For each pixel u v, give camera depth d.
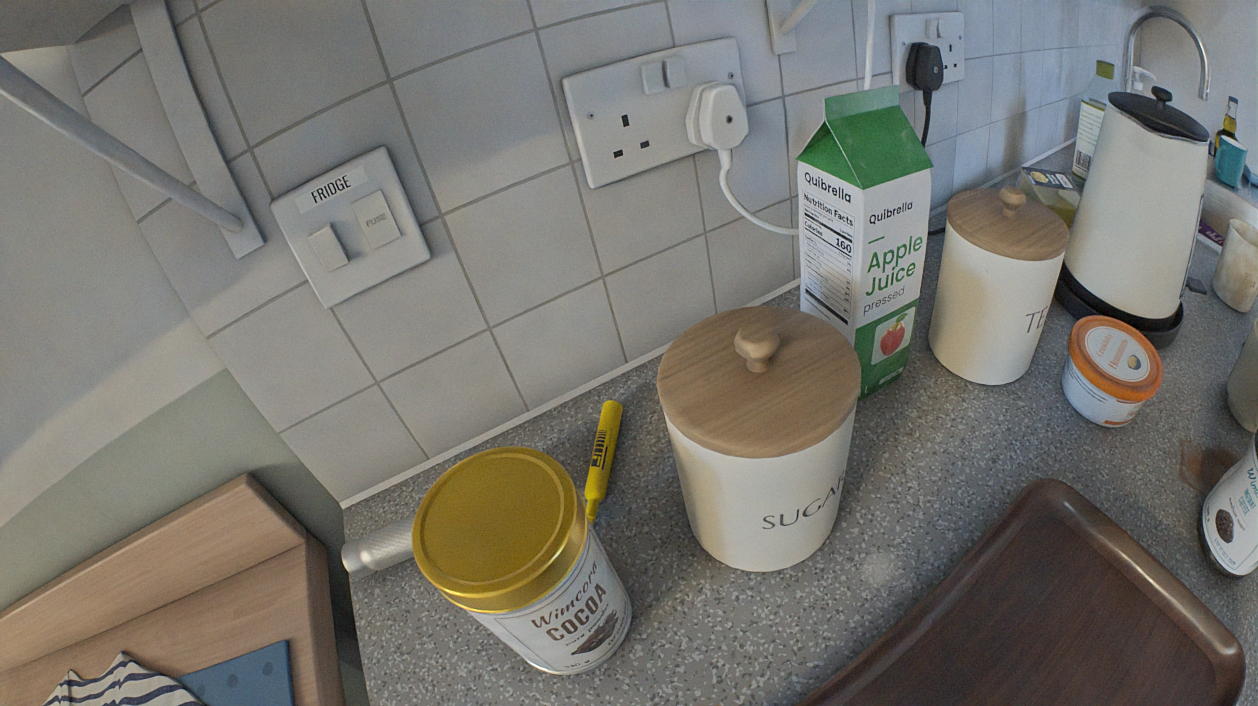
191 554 0.339
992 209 0.326
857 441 0.362
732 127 0.361
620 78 0.330
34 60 0.128
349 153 0.283
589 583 0.236
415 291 0.352
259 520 0.362
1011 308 0.314
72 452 0.257
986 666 0.207
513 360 0.421
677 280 0.455
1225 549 0.158
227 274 0.277
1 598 0.224
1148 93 0.817
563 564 0.210
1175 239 0.272
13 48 0.083
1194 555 0.186
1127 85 0.541
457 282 0.364
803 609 0.276
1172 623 0.162
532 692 0.266
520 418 0.453
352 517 0.400
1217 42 0.503
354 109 0.270
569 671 0.270
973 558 0.251
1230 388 0.241
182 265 0.257
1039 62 0.551
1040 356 0.371
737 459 0.229
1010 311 0.316
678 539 0.335
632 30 0.322
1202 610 0.146
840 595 0.276
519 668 0.280
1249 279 0.280
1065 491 0.257
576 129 0.338
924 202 0.297
